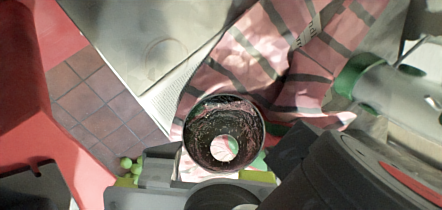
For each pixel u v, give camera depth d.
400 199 0.067
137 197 0.200
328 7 0.381
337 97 0.503
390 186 0.070
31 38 0.811
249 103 0.261
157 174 0.212
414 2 0.445
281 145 0.109
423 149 0.616
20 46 0.730
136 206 0.203
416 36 0.470
